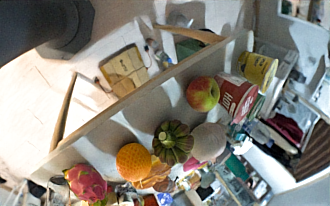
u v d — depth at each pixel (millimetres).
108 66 816
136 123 256
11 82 507
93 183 195
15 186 817
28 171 863
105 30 709
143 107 243
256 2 1129
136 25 783
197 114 348
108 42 758
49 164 199
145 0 714
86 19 584
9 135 619
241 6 1079
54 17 307
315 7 451
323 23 444
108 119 219
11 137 636
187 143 236
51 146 278
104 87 908
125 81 936
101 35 713
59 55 602
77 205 1503
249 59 274
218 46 262
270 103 1045
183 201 4466
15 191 837
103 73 823
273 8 966
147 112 254
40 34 238
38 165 193
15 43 136
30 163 843
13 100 558
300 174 1264
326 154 733
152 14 788
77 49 645
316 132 897
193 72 257
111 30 727
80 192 181
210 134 310
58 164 211
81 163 233
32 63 554
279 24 1006
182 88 266
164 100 259
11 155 685
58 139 308
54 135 310
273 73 254
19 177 821
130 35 803
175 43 993
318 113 822
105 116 225
